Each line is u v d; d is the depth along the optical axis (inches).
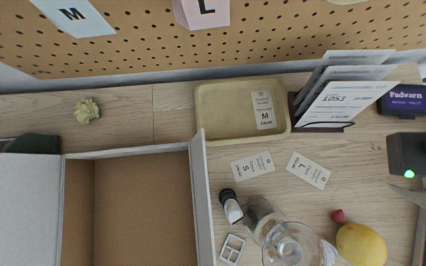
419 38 14.00
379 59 12.38
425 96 16.69
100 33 8.11
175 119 16.85
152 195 15.61
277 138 15.65
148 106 17.04
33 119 16.78
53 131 16.62
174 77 17.94
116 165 16.00
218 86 16.74
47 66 13.20
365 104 13.51
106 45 11.51
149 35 10.97
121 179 15.81
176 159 16.11
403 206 15.78
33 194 11.00
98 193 15.61
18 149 13.07
